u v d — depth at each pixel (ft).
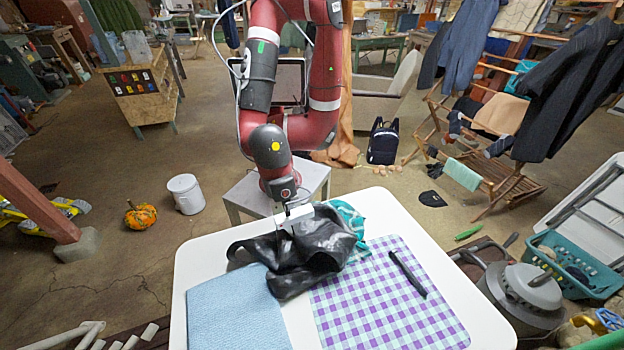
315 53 2.150
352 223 2.396
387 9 15.098
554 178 7.764
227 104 12.143
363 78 9.901
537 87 3.777
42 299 4.671
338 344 1.675
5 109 8.701
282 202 1.897
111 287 4.867
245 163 8.227
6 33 12.369
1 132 8.335
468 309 1.877
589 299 4.569
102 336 4.198
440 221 6.309
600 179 4.873
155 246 5.627
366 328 1.755
